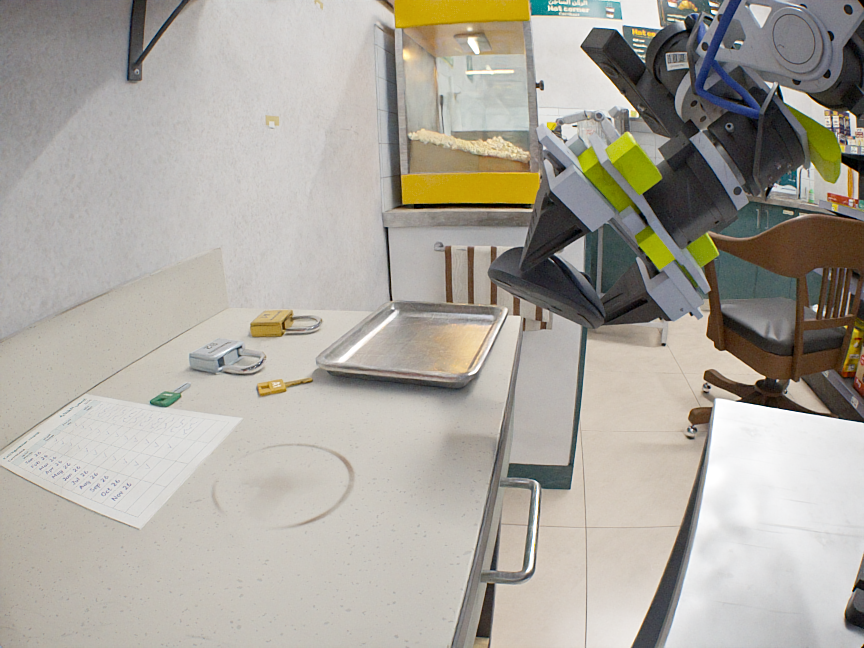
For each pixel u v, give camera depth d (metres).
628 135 0.265
